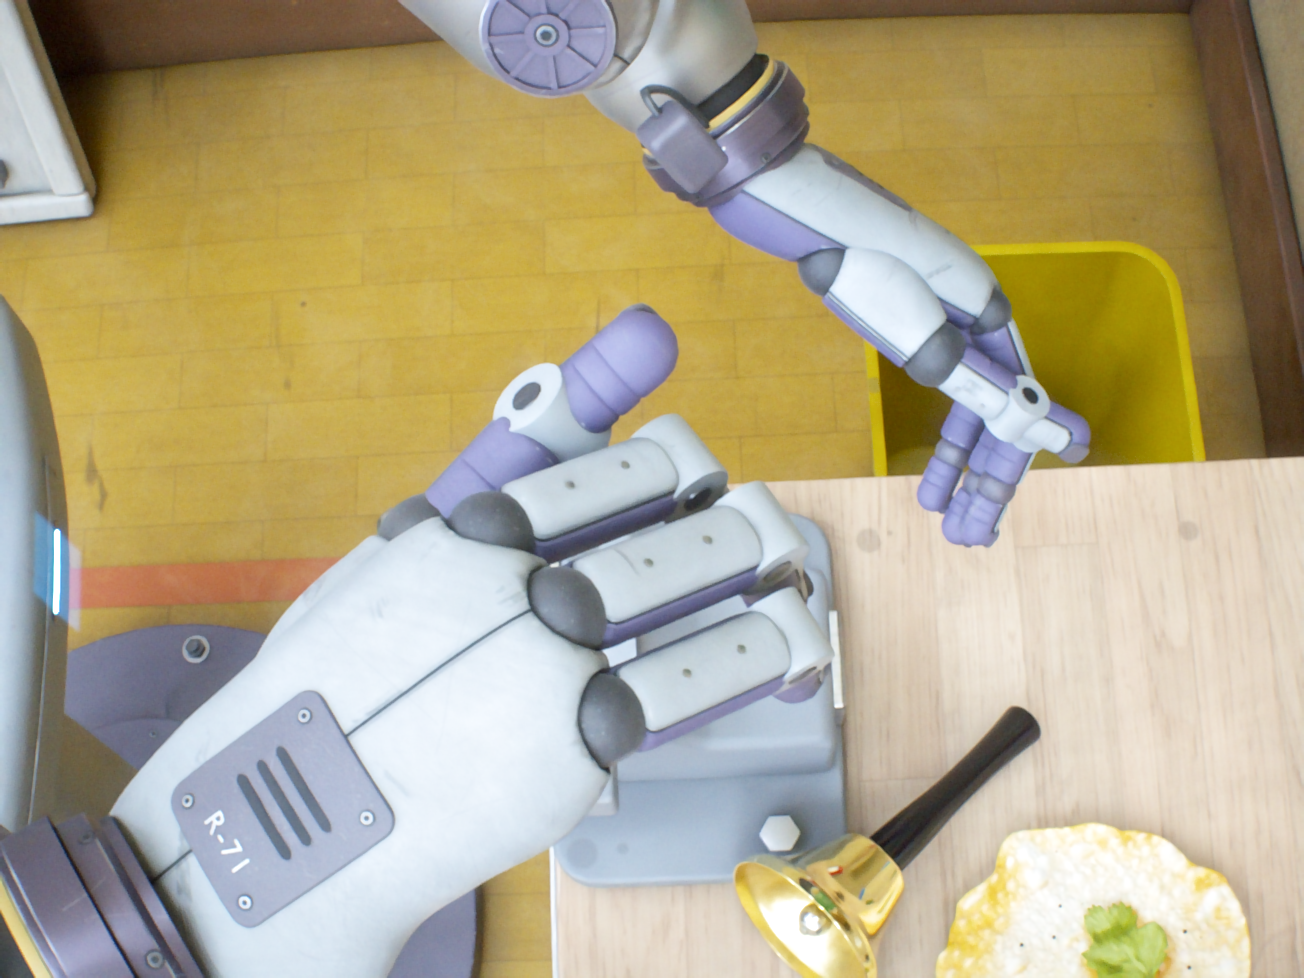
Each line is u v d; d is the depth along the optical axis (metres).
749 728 0.836
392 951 0.394
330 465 1.896
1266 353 1.830
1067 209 1.955
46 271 1.986
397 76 2.043
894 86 2.012
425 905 0.391
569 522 0.411
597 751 0.388
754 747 0.837
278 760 0.390
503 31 0.629
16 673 0.985
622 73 0.702
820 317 1.925
